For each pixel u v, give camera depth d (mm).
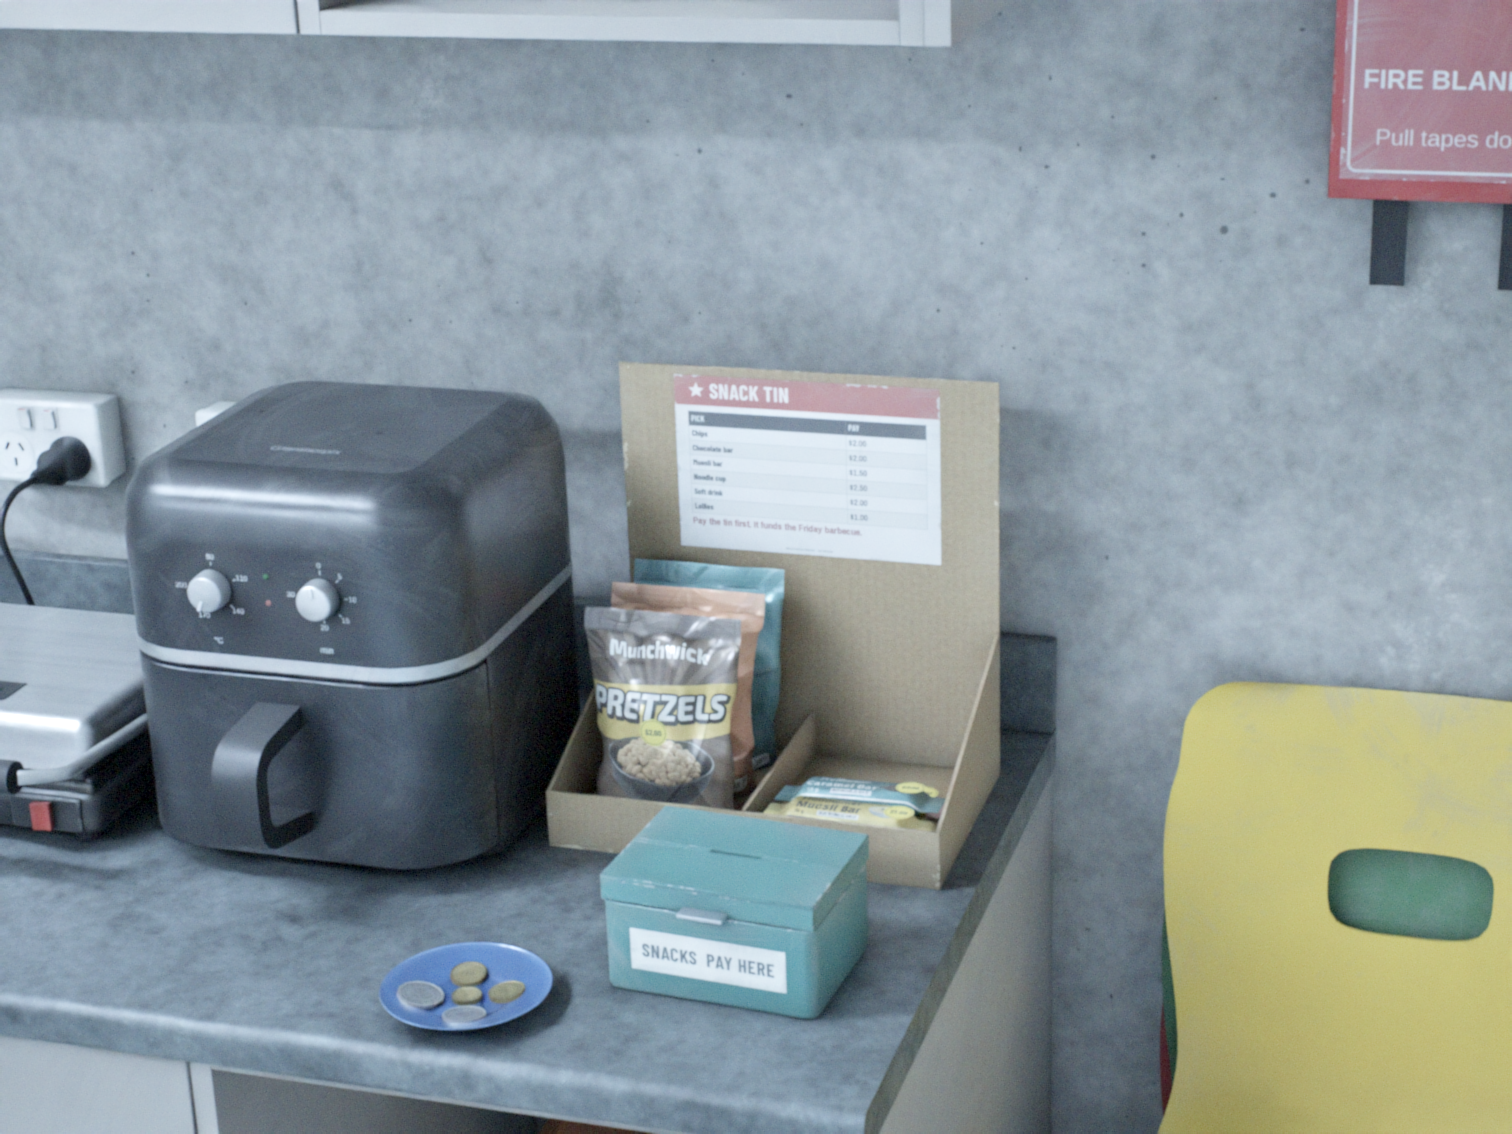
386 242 2168
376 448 1874
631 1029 1708
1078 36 1939
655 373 2022
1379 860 2058
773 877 1718
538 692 1973
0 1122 1846
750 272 2081
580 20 1734
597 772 1991
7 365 2322
